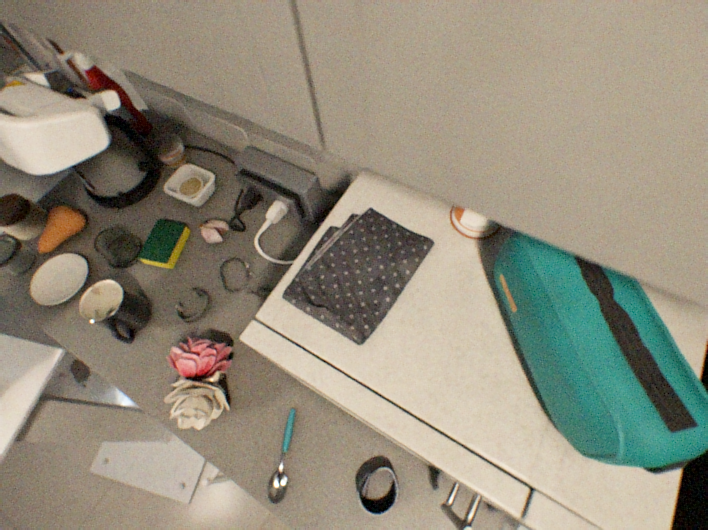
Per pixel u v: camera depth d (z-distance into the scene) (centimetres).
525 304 34.0
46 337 172.2
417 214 48.9
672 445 25.3
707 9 8.4
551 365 31.9
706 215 12.3
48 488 142.9
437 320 42.1
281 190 73.9
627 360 27.6
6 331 175.2
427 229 47.7
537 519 33.2
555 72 11.2
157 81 25.2
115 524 135.8
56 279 79.7
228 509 135.2
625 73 10.2
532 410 37.1
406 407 38.2
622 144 11.9
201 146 95.6
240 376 67.7
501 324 41.3
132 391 68.0
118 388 68.4
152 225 85.1
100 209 88.5
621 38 9.6
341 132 19.0
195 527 133.4
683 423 25.1
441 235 47.2
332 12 13.5
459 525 38.5
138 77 91.9
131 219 86.4
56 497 141.3
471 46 11.9
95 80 84.3
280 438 62.4
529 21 10.4
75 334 74.1
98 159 77.8
